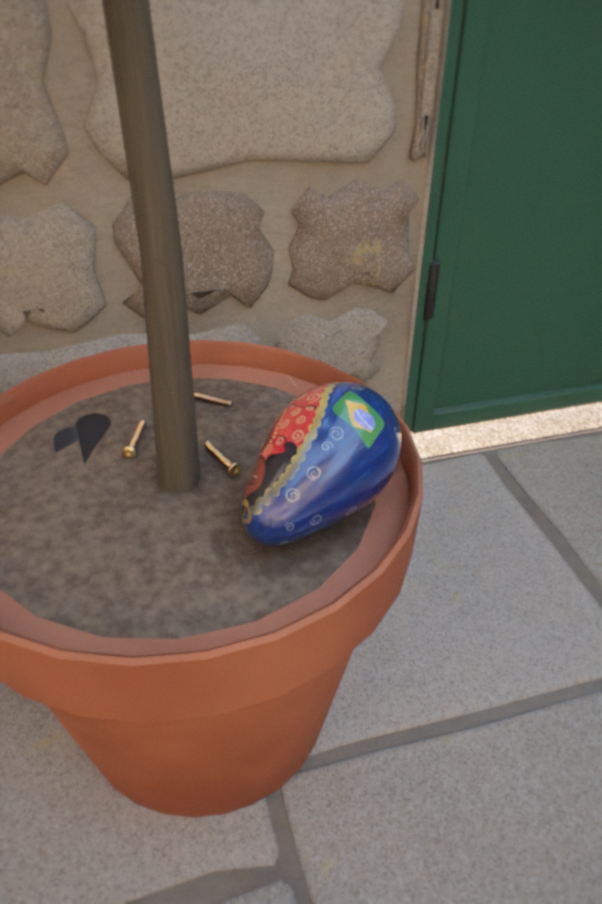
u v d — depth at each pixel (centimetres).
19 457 78.2
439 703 99.6
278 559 66.5
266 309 115.2
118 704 57.8
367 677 102.8
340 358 123.0
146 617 61.1
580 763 92.8
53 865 82.7
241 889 81.2
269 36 91.0
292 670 60.0
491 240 122.0
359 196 107.3
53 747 94.1
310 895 80.6
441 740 95.2
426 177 109.3
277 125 97.5
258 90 94.3
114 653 58.4
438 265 118.2
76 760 92.7
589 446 146.1
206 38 89.3
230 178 101.5
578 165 118.0
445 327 127.9
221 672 56.3
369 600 62.4
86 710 59.0
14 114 88.6
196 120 94.5
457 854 83.9
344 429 63.5
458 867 82.8
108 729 67.7
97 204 98.7
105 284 105.7
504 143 112.3
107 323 109.3
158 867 82.6
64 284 102.5
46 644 55.5
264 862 83.2
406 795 89.4
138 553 66.9
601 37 106.6
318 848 84.3
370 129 101.5
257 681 58.7
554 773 91.7
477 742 95.0
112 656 54.4
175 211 57.2
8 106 87.9
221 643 59.2
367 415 64.7
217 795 81.5
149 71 50.3
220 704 59.0
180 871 82.3
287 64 93.5
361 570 65.7
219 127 95.7
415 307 121.2
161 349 63.2
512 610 112.5
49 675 56.9
